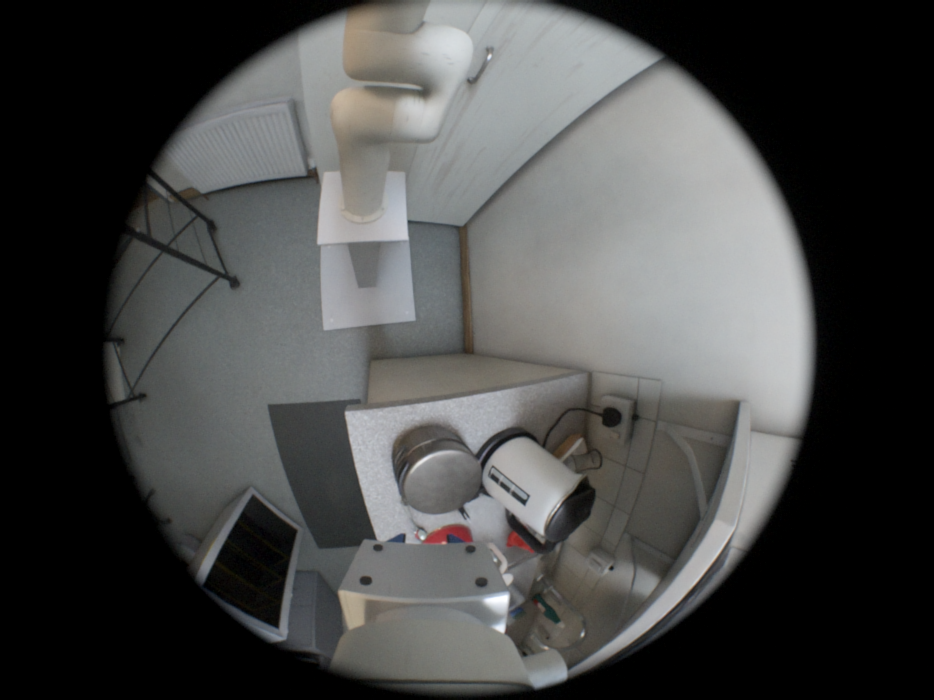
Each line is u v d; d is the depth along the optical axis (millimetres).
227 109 268
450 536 144
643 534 345
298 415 1037
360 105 167
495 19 137
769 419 138
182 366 710
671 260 337
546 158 619
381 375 705
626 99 269
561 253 654
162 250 287
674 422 345
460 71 138
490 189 891
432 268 1327
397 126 211
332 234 430
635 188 370
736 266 201
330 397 1117
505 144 592
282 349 1007
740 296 204
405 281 1255
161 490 477
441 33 88
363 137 214
